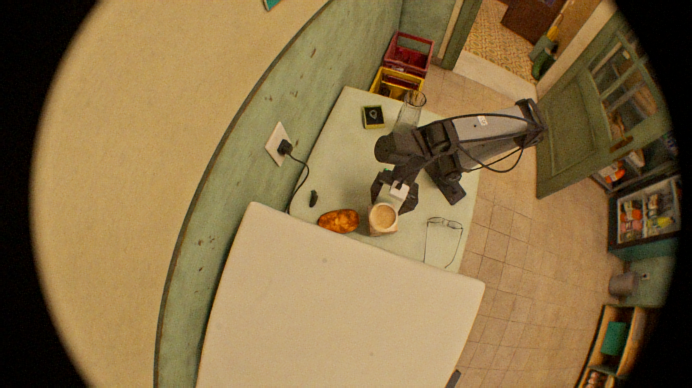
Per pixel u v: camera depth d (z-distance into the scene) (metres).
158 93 0.191
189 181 0.308
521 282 1.384
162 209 0.262
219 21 0.222
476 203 1.540
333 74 0.743
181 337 0.341
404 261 0.357
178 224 0.306
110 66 0.106
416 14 1.423
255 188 0.534
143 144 0.198
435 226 0.740
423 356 0.314
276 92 0.464
